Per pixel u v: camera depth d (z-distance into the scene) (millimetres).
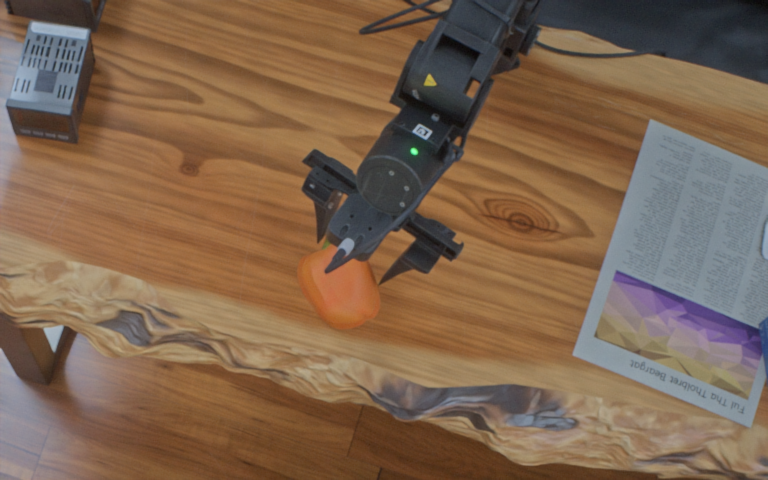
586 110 1510
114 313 1494
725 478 1473
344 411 2236
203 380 2248
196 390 2245
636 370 1456
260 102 1515
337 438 2228
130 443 2231
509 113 1510
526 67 1520
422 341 1465
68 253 1487
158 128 1511
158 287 1479
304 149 1505
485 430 1470
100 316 1496
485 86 1169
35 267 1487
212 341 1488
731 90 1514
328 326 1469
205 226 1490
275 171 1500
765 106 1510
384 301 1473
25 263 1486
